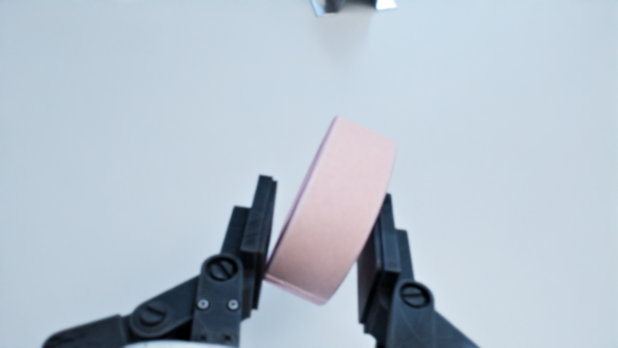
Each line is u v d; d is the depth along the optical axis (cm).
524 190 35.2
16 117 31.8
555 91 40.1
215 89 35.1
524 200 34.8
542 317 31.1
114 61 34.9
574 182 36.2
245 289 13.8
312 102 35.9
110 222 29.6
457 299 30.8
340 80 37.2
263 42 37.7
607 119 39.6
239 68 36.3
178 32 36.9
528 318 30.9
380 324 14.4
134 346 10.7
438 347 13.1
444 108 37.5
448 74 39.1
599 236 34.4
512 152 36.6
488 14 43.0
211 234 30.2
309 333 28.5
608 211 35.5
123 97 33.7
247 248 14.0
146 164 31.7
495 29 42.3
